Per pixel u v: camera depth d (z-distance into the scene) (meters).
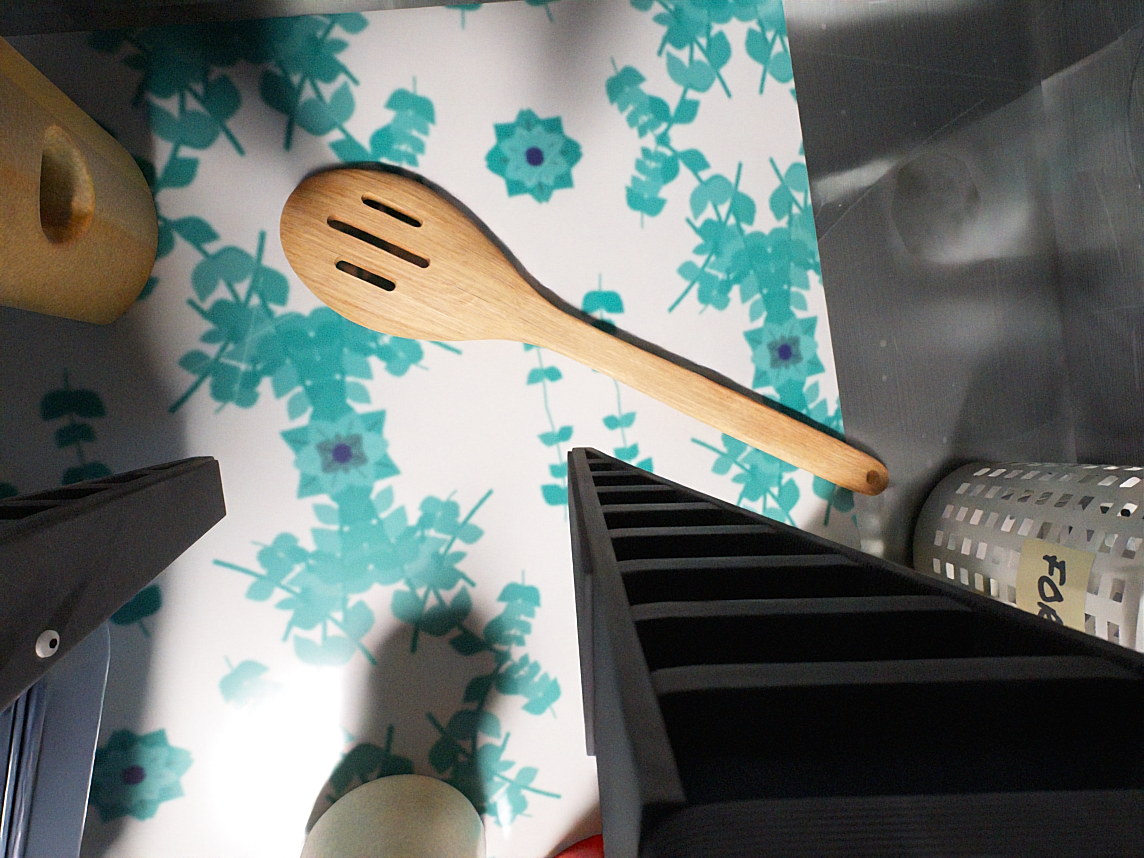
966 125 0.318
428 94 0.250
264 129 0.236
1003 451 0.341
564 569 0.281
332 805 0.250
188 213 0.232
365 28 0.242
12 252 0.151
